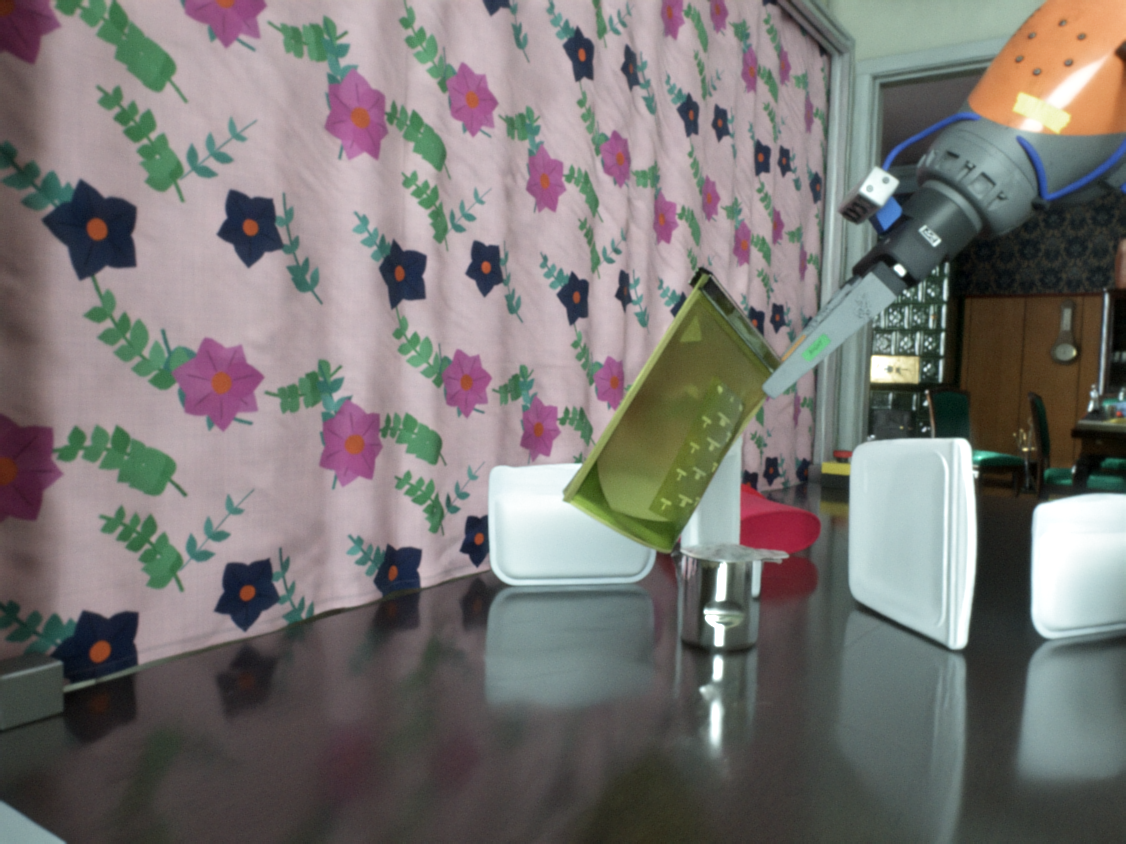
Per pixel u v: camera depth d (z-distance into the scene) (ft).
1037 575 2.674
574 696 2.142
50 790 1.613
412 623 2.700
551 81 3.640
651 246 4.383
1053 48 2.242
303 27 2.573
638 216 4.264
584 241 3.856
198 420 2.367
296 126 2.567
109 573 2.186
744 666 2.393
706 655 2.476
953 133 2.365
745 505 3.831
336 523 2.820
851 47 6.323
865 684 2.281
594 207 3.956
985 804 1.659
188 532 2.366
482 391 3.339
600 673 2.307
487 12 3.241
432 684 2.195
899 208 2.432
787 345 6.017
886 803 1.652
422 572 3.128
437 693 2.137
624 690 2.191
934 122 22.839
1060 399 26.965
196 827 1.501
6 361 1.976
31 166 1.984
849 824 1.572
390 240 2.926
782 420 6.029
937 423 21.359
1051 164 2.274
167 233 2.278
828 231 6.428
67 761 1.729
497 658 2.402
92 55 2.083
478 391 3.325
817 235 6.382
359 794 1.630
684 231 4.628
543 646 2.515
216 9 2.336
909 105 21.455
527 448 3.647
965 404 21.778
